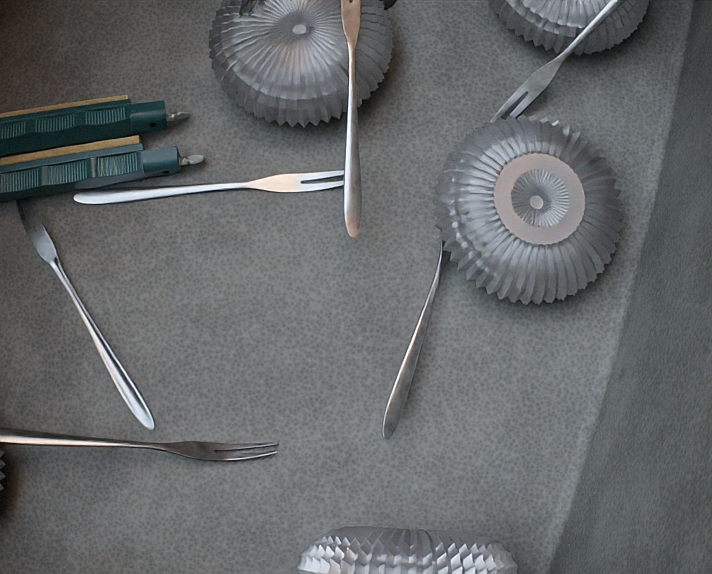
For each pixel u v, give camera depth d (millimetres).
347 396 408
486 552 326
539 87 420
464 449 404
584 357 411
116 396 409
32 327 414
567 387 408
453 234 392
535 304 415
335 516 399
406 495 400
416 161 427
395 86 434
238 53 400
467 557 319
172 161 414
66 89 435
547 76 416
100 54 438
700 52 401
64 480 402
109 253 420
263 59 398
